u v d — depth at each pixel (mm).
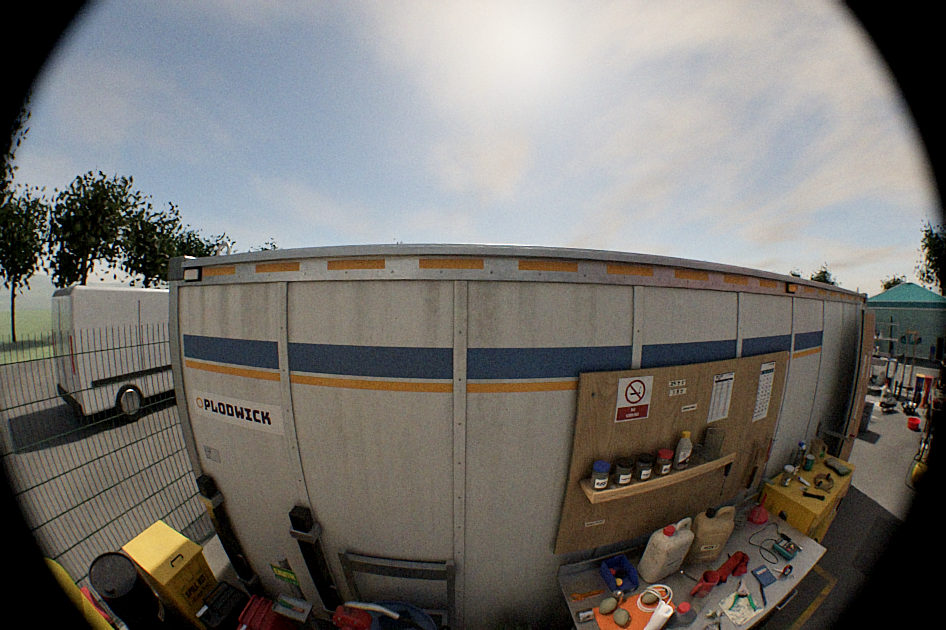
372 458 906
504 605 930
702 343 922
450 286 902
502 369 908
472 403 909
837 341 958
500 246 890
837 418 979
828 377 959
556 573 930
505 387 909
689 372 882
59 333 1327
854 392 676
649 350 917
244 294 889
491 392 909
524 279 893
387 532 912
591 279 897
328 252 848
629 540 934
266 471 900
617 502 886
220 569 1031
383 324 900
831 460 637
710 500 900
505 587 927
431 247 854
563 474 919
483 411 910
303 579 911
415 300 901
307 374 898
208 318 886
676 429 885
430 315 902
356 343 899
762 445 903
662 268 902
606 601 612
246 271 876
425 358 903
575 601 688
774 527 607
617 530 889
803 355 943
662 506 892
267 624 587
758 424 898
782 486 768
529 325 908
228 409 893
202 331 886
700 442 890
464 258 889
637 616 528
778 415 944
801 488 653
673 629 356
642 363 917
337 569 913
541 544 924
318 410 900
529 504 919
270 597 911
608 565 823
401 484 910
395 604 802
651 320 916
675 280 903
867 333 719
